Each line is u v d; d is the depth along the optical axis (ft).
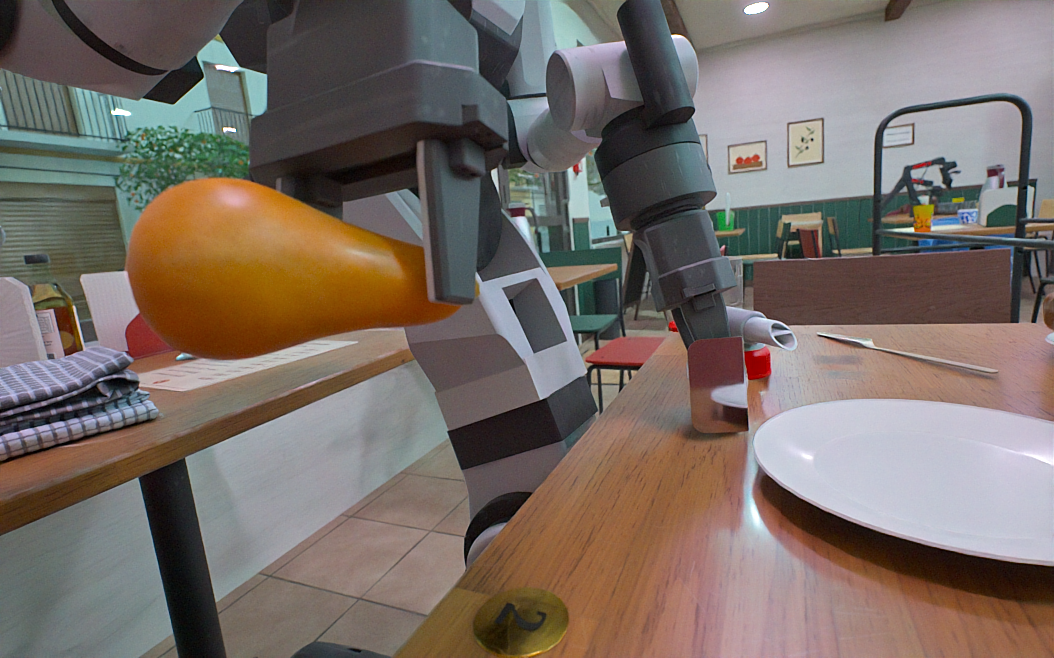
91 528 3.852
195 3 0.971
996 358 1.718
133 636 4.095
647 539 0.911
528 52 2.185
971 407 1.202
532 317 1.814
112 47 0.996
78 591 3.778
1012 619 0.671
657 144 1.342
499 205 1.782
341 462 6.109
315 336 0.659
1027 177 6.487
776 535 0.887
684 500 1.027
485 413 1.563
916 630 0.667
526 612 0.755
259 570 5.099
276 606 4.568
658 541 0.902
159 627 4.266
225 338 0.582
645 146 1.347
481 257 1.689
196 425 1.784
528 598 0.784
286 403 2.109
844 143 19.430
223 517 4.773
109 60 1.027
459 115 0.624
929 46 17.972
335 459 6.025
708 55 20.664
